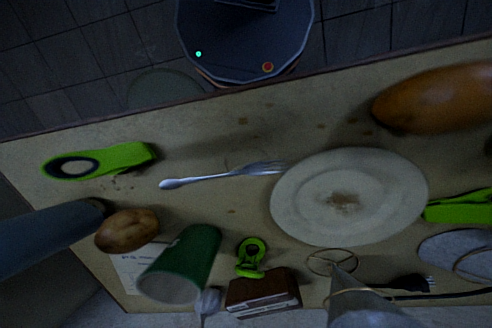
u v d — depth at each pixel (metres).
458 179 0.178
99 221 0.206
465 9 0.639
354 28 0.685
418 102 0.109
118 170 0.192
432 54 0.139
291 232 0.202
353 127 0.166
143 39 0.756
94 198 0.226
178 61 0.779
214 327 0.284
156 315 0.324
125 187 0.215
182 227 0.235
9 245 0.134
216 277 0.271
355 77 0.149
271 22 0.506
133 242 0.171
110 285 0.303
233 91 0.161
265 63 0.547
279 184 0.178
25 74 0.855
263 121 0.170
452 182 0.180
